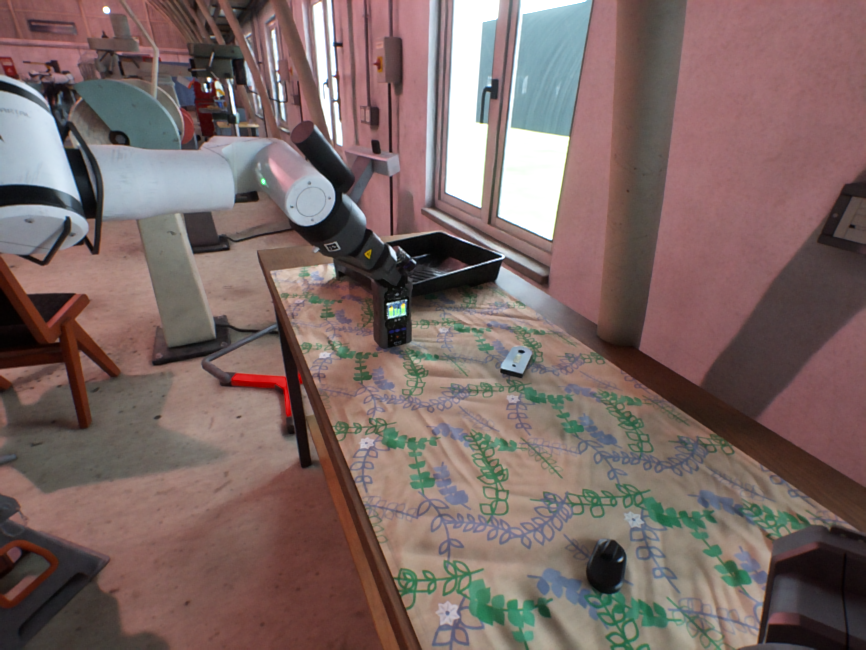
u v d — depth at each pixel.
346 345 0.830
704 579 0.450
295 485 1.599
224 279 3.226
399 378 0.742
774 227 0.772
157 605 1.220
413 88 1.939
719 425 0.665
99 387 2.063
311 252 1.284
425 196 2.039
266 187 0.523
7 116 0.345
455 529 0.492
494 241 1.631
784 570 0.202
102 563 1.314
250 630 1.172
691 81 0.853
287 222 4.590
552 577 0.447
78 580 1.270
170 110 2.254
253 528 1.440
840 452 0.747
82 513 1.468
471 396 0.705
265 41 5.234
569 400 0.704
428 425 0.641
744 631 0.407
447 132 1.858
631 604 0.426
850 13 0.633
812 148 0.702
